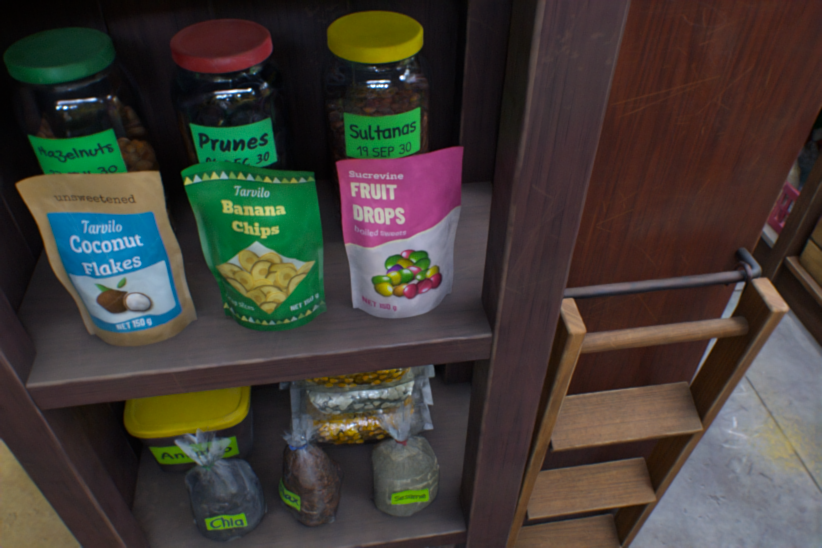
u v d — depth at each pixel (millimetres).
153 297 560
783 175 801
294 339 597
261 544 847
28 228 664
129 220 519
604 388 1052
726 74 693
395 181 531
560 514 1108
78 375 566
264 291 570
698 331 819
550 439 937
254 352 586
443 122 756
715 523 1619
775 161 784
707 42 664
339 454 944
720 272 904
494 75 690
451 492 902
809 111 742
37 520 1614
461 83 698
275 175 509
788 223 2102
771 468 1731
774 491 1683
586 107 450
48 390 565
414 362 613
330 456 942
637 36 648
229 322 612
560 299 578
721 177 788
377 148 610
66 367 572
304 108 718
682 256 871
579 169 485
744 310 832
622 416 956
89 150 570
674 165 765
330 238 703
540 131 457
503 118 496
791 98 726
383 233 553
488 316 612
